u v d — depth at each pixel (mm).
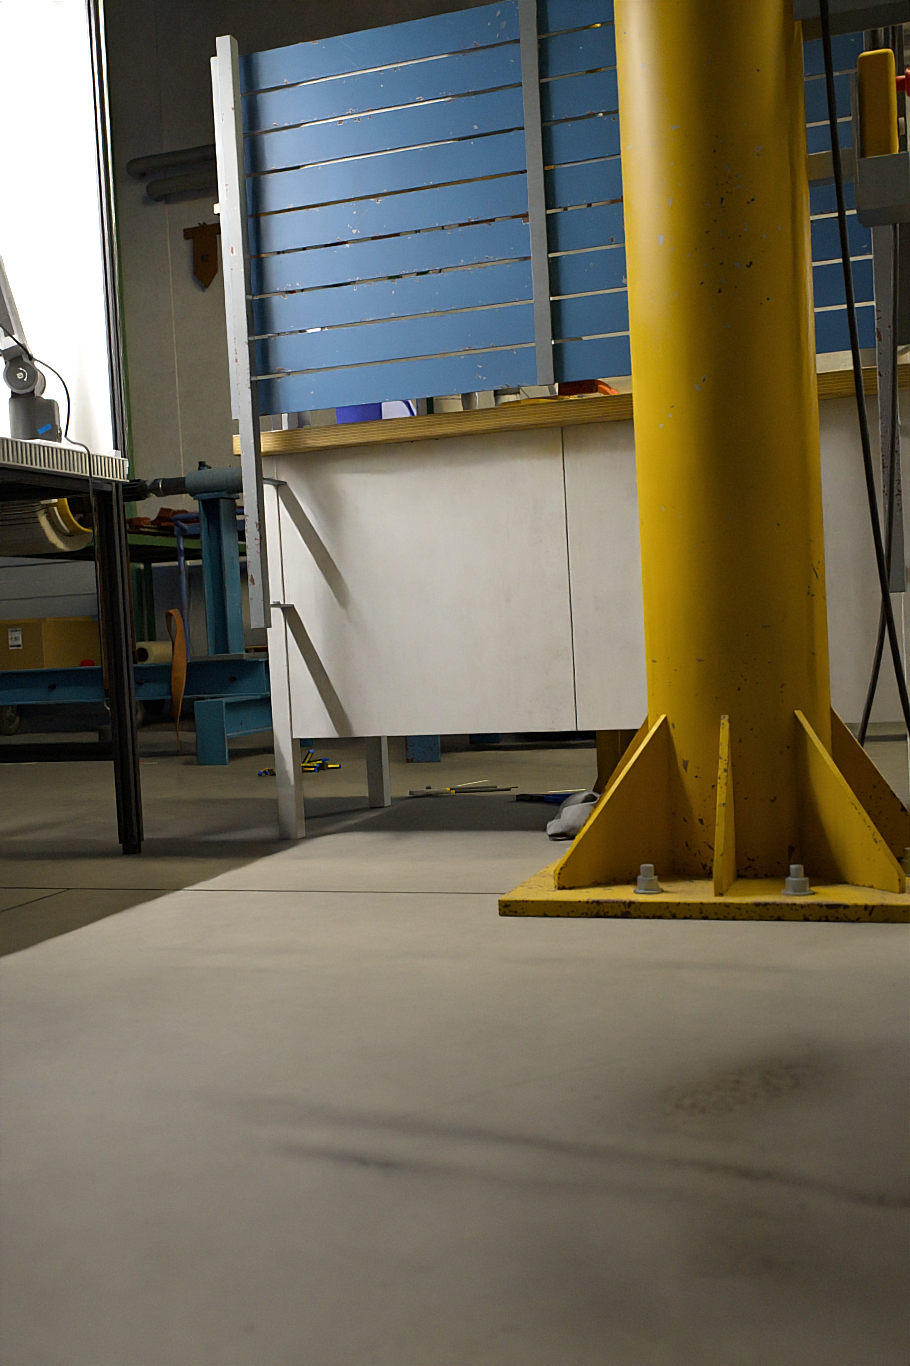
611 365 2459
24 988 1681
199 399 8166
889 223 2202
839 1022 1365
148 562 8183
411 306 2573
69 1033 1473
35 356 2804
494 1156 1068
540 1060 1297
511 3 2481
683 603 2020
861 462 2415
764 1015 1403
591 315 2466
